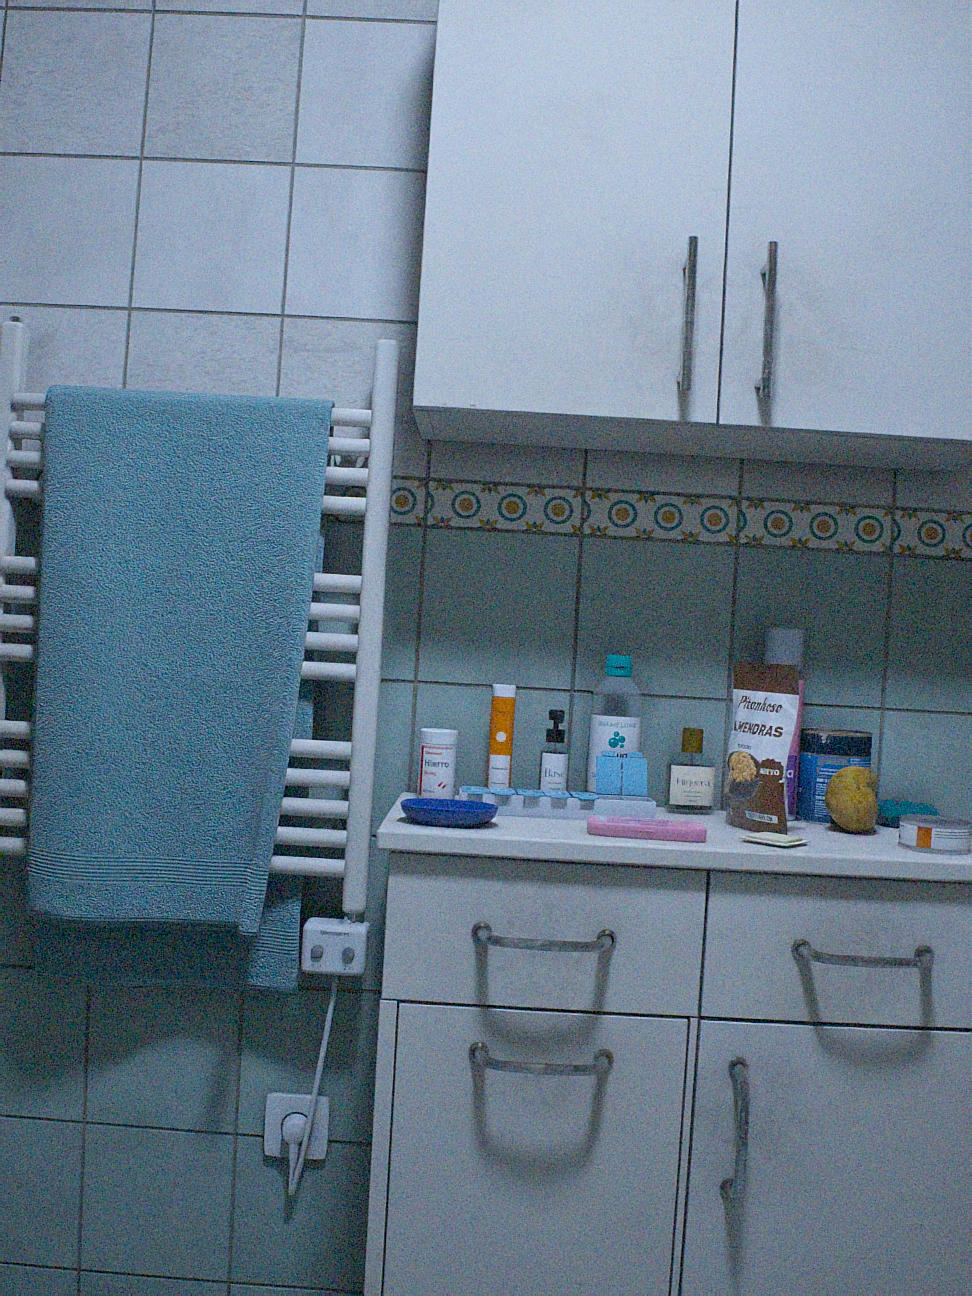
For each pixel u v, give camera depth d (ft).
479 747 4.866
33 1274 4.866
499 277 4.212
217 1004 4.867
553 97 4.213
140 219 4.882
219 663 4.578
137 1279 4.864
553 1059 3.878
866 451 4.516
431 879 3.883
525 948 3.739
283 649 4.502
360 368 4.875
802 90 4.209
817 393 4.204
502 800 4.331
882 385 4.203
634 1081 3.877
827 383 4.204
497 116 4.214
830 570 4.862
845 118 4.208
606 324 4.209
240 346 4.877
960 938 3.873
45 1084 4.869
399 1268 3.878
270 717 4.518
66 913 4.462
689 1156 3.908
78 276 4.883
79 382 4.881
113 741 4.519
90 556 4.522
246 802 4.583
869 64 4.208
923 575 4.860
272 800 4.434
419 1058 3.881
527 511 4.869
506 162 4.213
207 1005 4.867
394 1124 3.880
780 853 3.841
